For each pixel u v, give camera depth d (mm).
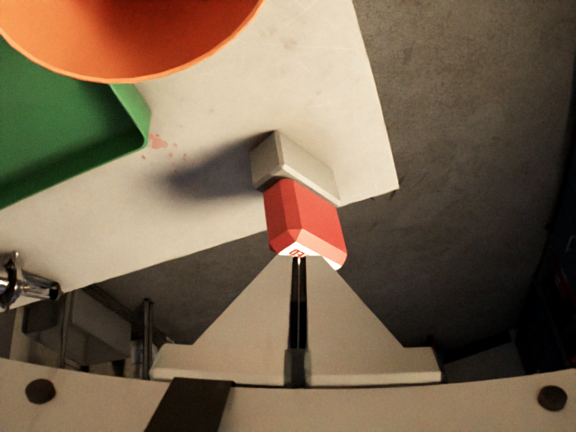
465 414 67
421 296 2482
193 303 2218
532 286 2663
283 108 239
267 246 1902
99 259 327
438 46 1210
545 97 1391
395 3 1090
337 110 244
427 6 1100
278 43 207
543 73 1303
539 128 1515
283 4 190
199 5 134
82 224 292
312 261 153
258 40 204
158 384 76
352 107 244
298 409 71
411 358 89
